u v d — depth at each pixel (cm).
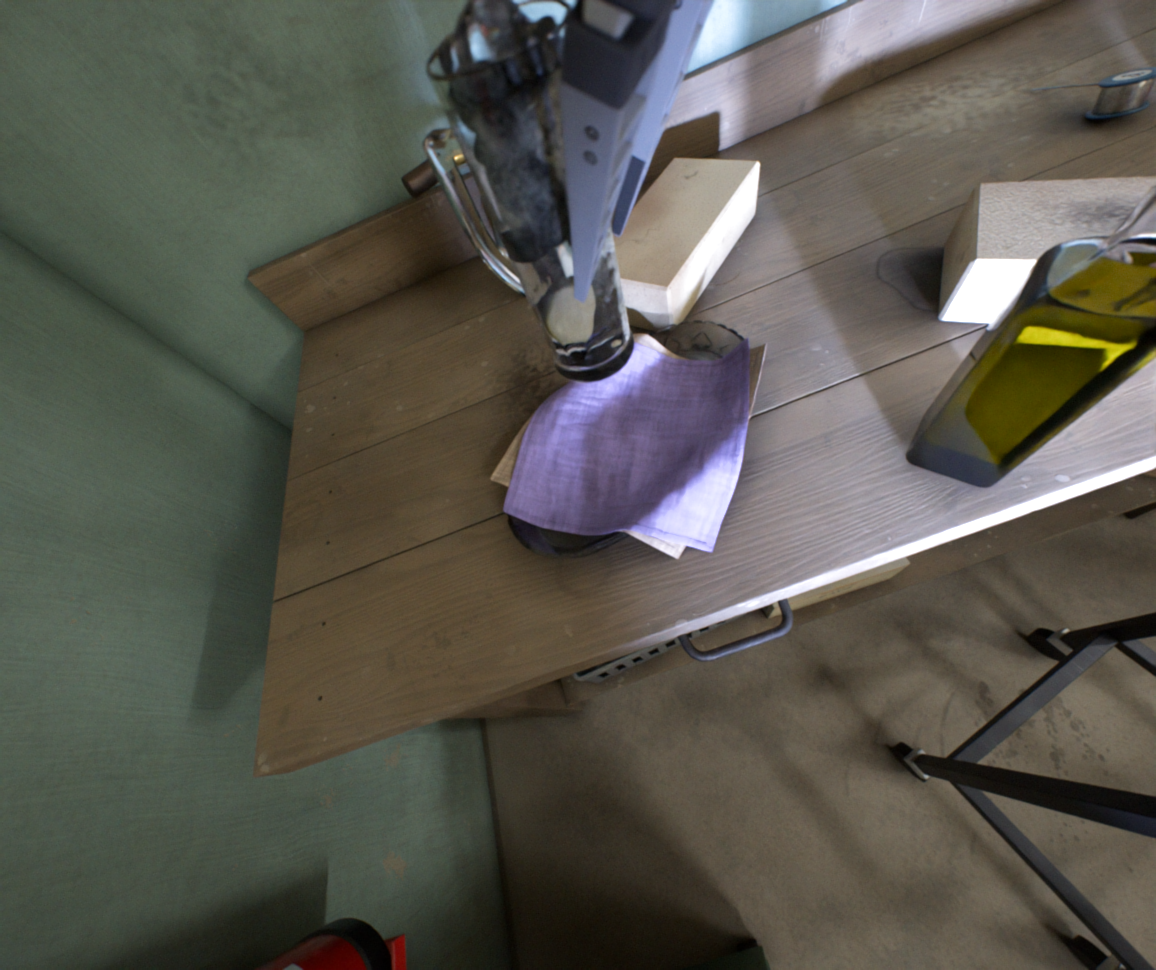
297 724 37.6
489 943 86.0
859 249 47.6
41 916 35.3
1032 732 87.4
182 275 59.3
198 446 65.1
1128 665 88.6
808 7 54.3
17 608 40.5
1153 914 73.1
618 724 106.6
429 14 46.0
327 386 60.1
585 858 95.7
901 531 32.8
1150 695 85.7
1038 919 75.9
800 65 57.5
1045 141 48.3
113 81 43.8
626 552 37.5
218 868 47.9
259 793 55.0
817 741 95.3
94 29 41.0
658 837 94.3
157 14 41.3
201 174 51.4
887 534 33.0
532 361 52.1
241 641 60.2
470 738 107.4
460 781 96.8
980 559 90.2
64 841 38.0
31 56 41.2
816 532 34.4
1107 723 85.4
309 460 53.7
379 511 46.8
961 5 57.0
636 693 108.9
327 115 50.3
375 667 38.3
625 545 37.9
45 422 47.9
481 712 64.9
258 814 54.0
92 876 38.8
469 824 94.1
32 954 34.2
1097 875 76.6
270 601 67.0
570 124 12.2
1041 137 48.7
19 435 45.4
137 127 46.9
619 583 36.4
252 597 64.3
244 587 63.7
